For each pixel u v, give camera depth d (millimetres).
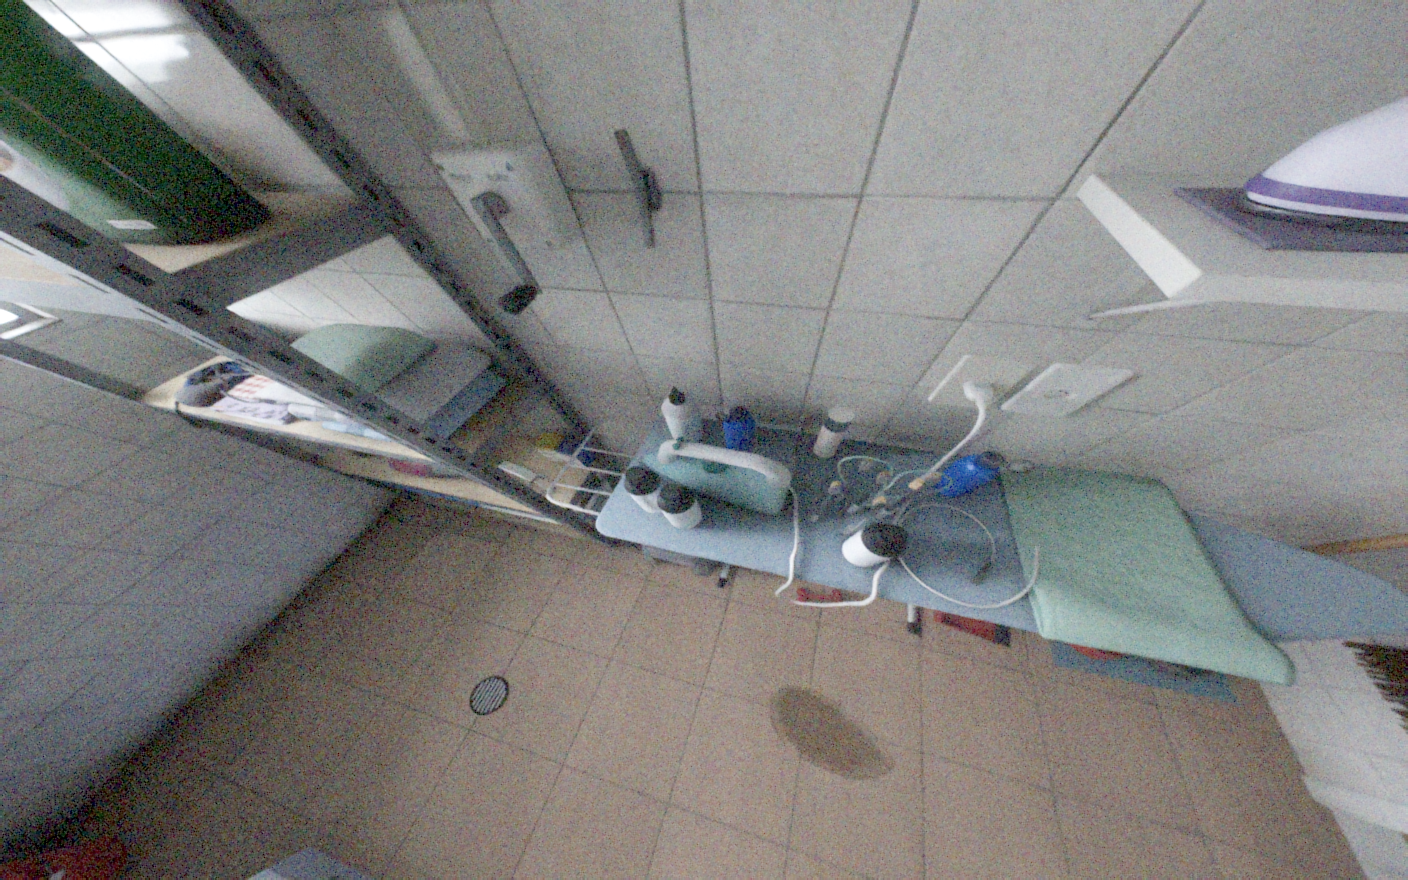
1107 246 329
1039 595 498
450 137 376
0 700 850
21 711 879
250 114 403
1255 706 1013
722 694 1094
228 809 984
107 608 960
